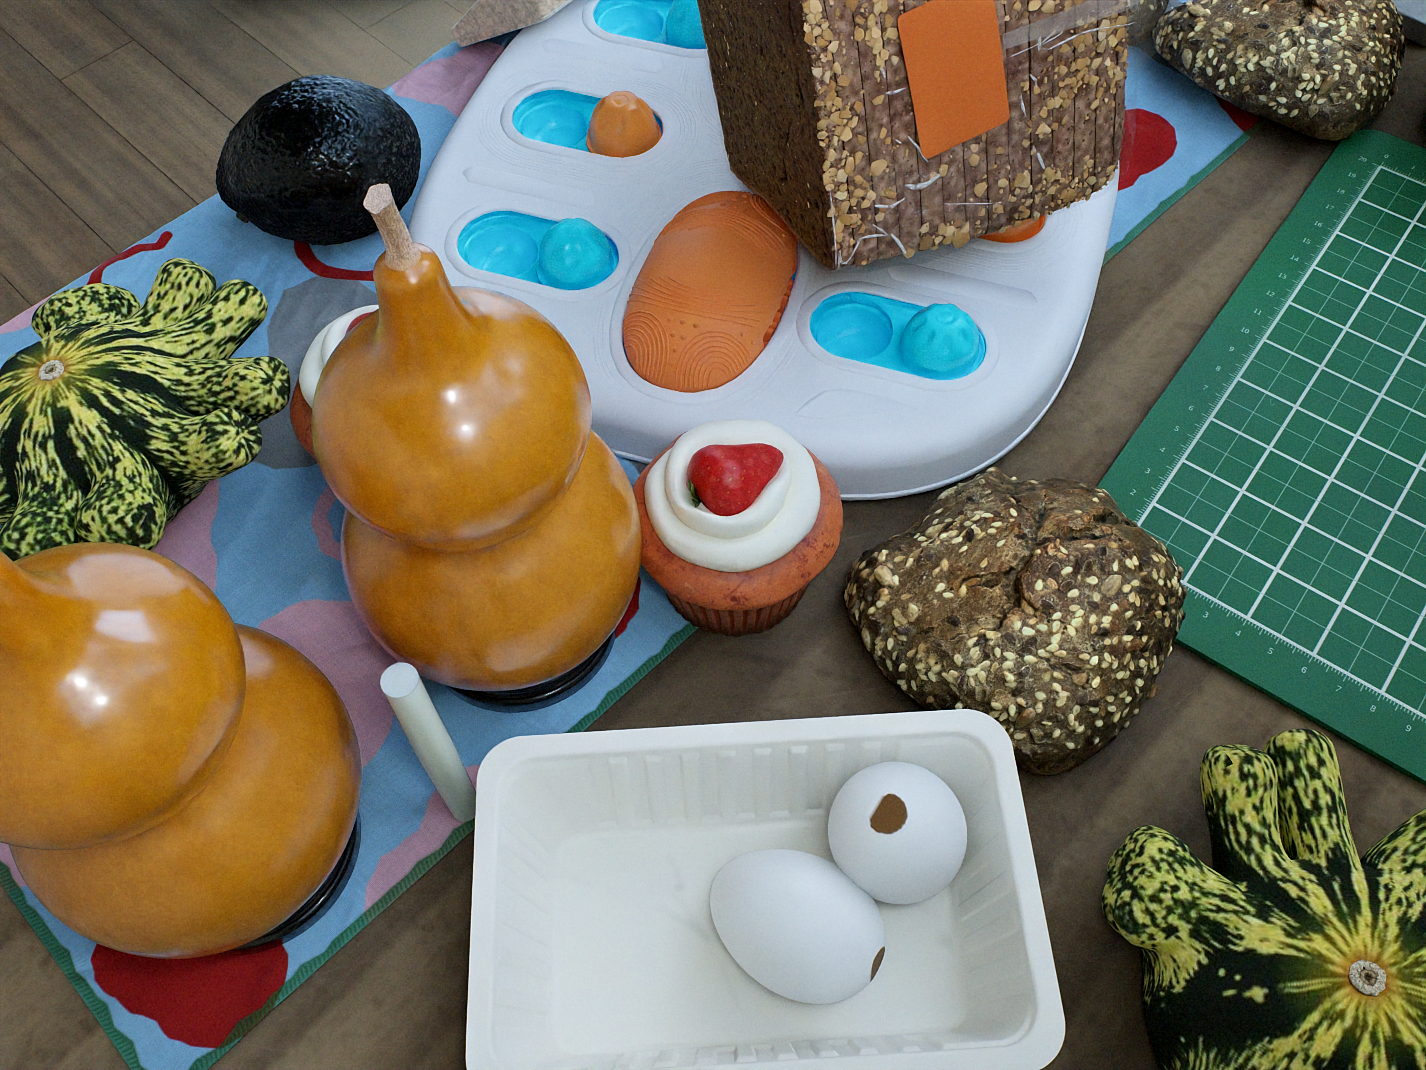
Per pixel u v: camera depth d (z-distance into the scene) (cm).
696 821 43.7
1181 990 37.0
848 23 42.3
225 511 51.3
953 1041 37.1
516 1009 38.6
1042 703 42.9
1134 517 49.8
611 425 50.4
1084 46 46.0
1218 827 39.2
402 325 32.0
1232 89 59.8
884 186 46.2
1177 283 56.4
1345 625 47.1
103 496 44.8
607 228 54.6
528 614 39.1
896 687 46.6
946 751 41.7
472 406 33.4
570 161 56.9
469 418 33.4
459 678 40.8
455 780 41.2
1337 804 38.7
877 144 45.1
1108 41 46.3
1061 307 51.7
